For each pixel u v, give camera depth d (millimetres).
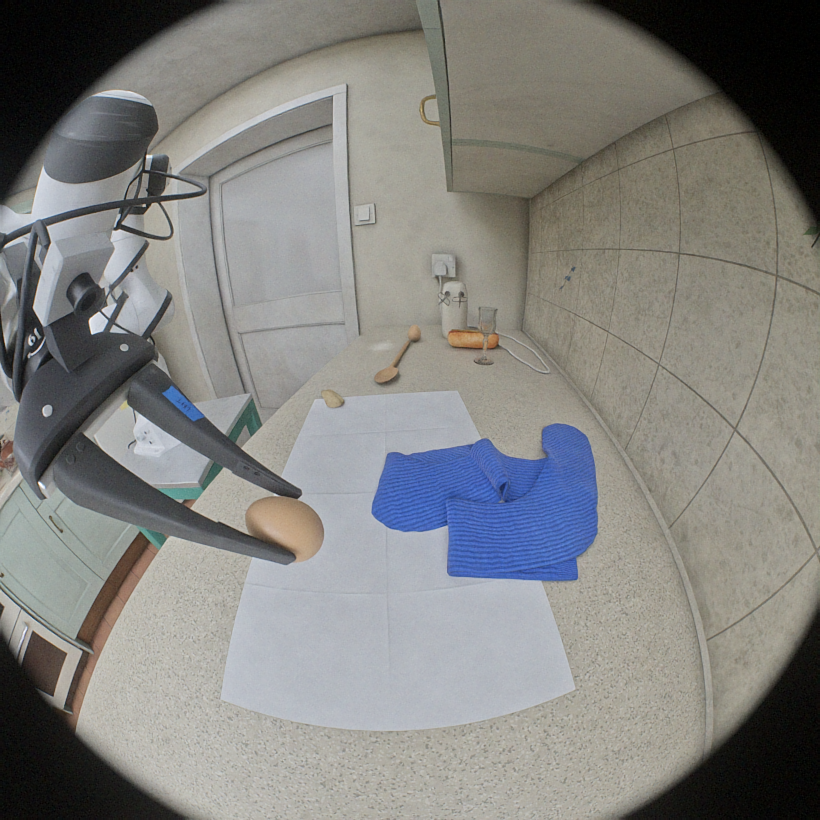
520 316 953
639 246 225
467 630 160
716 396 135
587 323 434
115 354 82
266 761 50
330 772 54
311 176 941
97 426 70
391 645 153
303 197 1014
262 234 1144
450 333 703
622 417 325
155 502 76
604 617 141
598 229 322
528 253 804
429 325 980
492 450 296
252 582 191
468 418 419
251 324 1461
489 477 280
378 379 545
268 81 387
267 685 111
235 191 980
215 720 68
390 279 966
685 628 91
